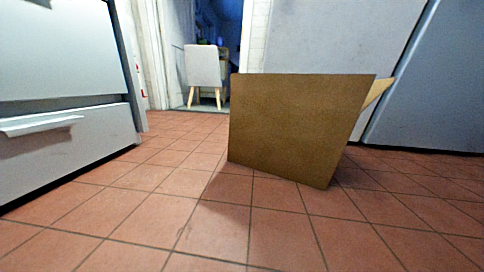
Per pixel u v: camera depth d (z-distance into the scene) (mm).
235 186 510
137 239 329
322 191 503
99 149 567
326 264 297
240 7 3163
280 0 660
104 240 324
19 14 340
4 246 305
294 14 674
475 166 717
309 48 720
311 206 439
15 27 337
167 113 1582
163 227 358
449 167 697
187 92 2185
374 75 344
